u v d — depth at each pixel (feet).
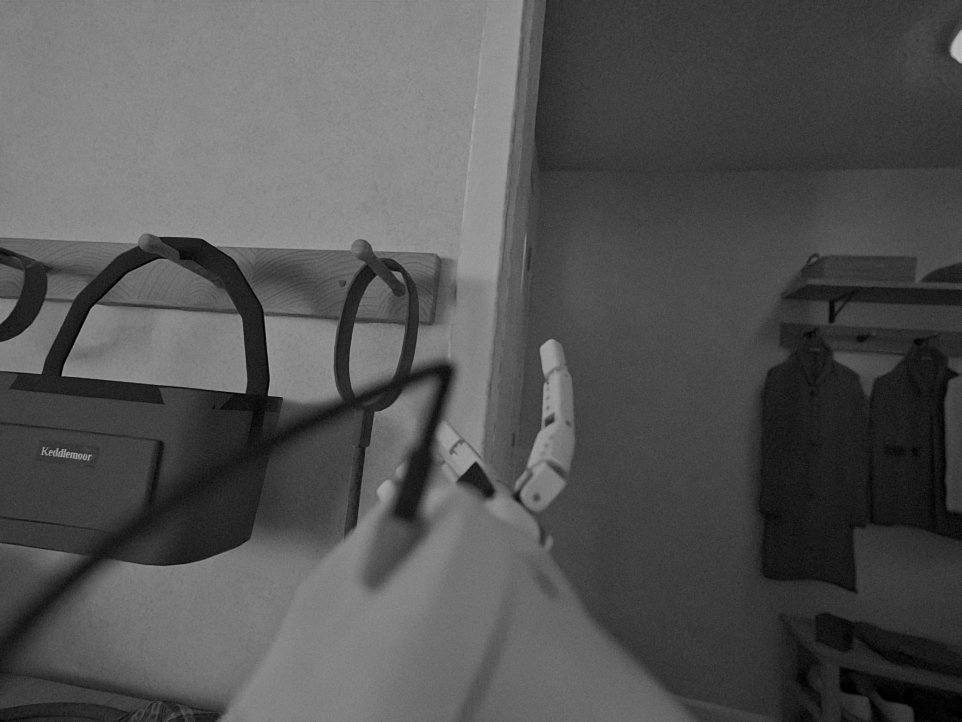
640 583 6.289
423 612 0.239
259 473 1.564
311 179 1.909
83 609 1.849
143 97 2.118
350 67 1.942
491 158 1.719
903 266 5.577
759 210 6.609
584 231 7.031
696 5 4.173
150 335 1.956
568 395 0.892
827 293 5.976
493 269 1.665
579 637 0.313
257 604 1.724
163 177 2.045
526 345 6.770
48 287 2.005
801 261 6.425
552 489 0.696
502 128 1.726
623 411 6.607
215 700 1.707
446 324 1.726
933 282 5.617
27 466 1.366
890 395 5.853
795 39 4.444
